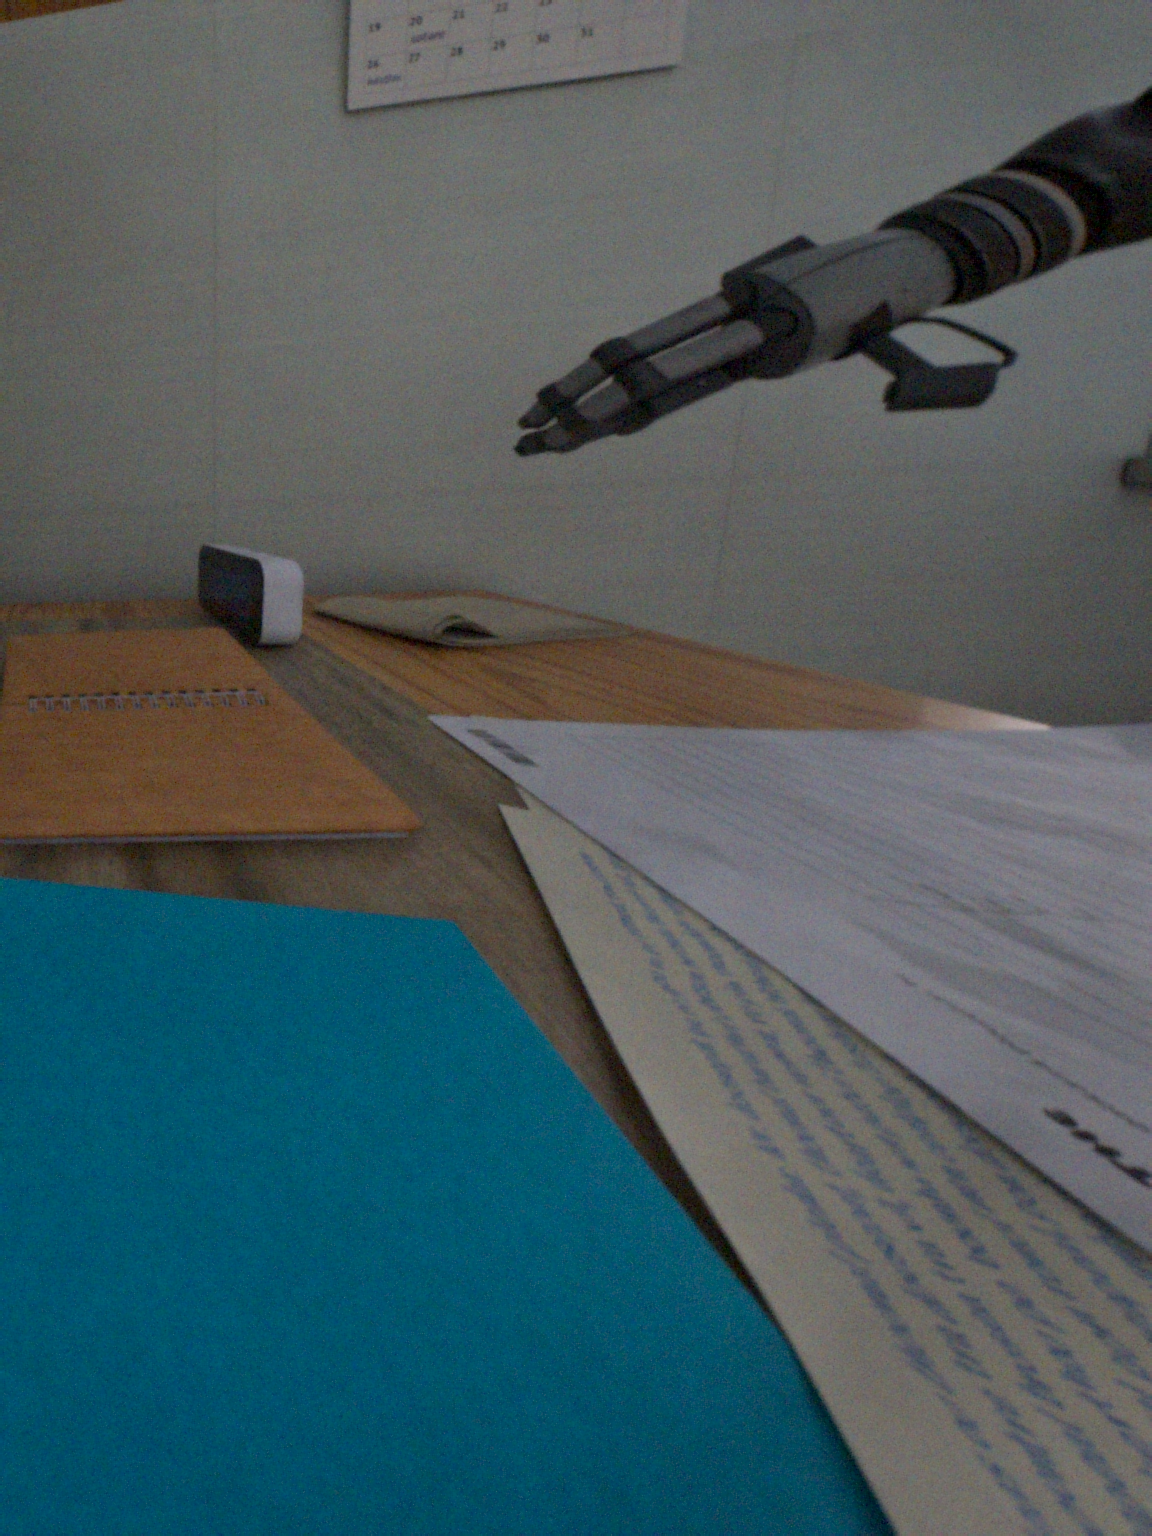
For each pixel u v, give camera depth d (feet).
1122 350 1.494
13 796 0.681
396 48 1.605
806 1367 0.210
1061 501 1.574
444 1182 0.278
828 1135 0.307
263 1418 0.211
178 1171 0.291
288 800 0.639
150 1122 0.315
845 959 0.410
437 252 1.694
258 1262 0.255
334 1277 0.248
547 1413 0.207
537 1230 0.258
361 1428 0.207
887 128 1.488
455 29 1.577
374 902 0.508
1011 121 1.446
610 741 0.772
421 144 1.651
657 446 1.699
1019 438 1.563
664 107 1.552
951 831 0.545
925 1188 0.282
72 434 1.946
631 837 0.564
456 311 1.714
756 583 1.725
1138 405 1.510
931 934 0.430
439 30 1.583
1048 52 1.411
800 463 1.652
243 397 1.846
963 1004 0.370
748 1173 0.287
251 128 1.707
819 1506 0.183
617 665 1.062
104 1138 0.309
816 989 0.387
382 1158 0.290
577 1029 0.382
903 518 1.638
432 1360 0.222
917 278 0.807
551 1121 0.300
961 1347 0.225
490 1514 0.188
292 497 1.879
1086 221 0.727
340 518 1.868
